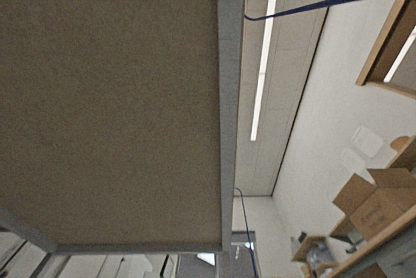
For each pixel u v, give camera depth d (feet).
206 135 1.432
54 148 1.547
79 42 1.016
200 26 0.959
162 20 0.944
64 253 2.837
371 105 4.839
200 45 1.017
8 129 1.422
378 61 4.554
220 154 1.433
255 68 7.907
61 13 0.931
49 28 0.975
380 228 2.799
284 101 8.904
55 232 2.625
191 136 1.440
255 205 13.384
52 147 1.539
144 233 2.604
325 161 6.967
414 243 2.238
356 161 5.413
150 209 2.172
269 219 12.353
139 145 1.510
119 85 1.176
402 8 3.903
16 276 4.032
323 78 6.921
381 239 2.648
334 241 6.582
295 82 8.283
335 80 6.241
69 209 2.199
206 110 1.286
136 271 7.443
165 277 5.790
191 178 1.781
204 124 1.364
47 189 1.937
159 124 1.370
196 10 0.915
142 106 1.273
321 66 7.024
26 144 1.521
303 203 8.875
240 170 12.245
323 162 7.100
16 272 4.035
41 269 2.630
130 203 2.092
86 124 1.380
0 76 1.149
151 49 1.034
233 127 1.232
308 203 8.384
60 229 2.559
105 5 0.907
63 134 1.446
